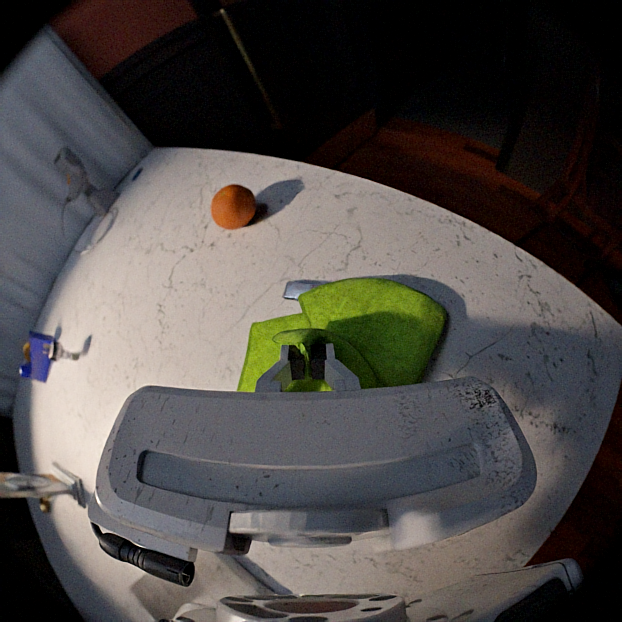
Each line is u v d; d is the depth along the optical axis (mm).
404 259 219
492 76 1520
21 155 284
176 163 484
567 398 124
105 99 394
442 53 1500
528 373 147
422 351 160
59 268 583
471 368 167
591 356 124
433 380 174
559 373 135
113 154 563
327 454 79
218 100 793
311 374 152
